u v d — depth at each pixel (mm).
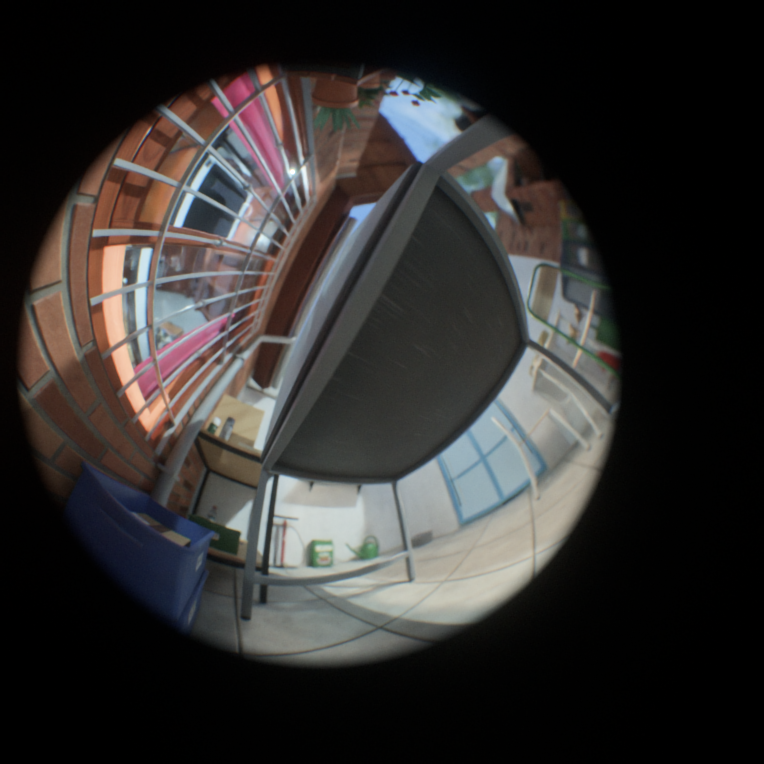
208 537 150
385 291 250
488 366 331
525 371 557
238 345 1244
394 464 620
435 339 293
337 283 353
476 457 862
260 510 383
